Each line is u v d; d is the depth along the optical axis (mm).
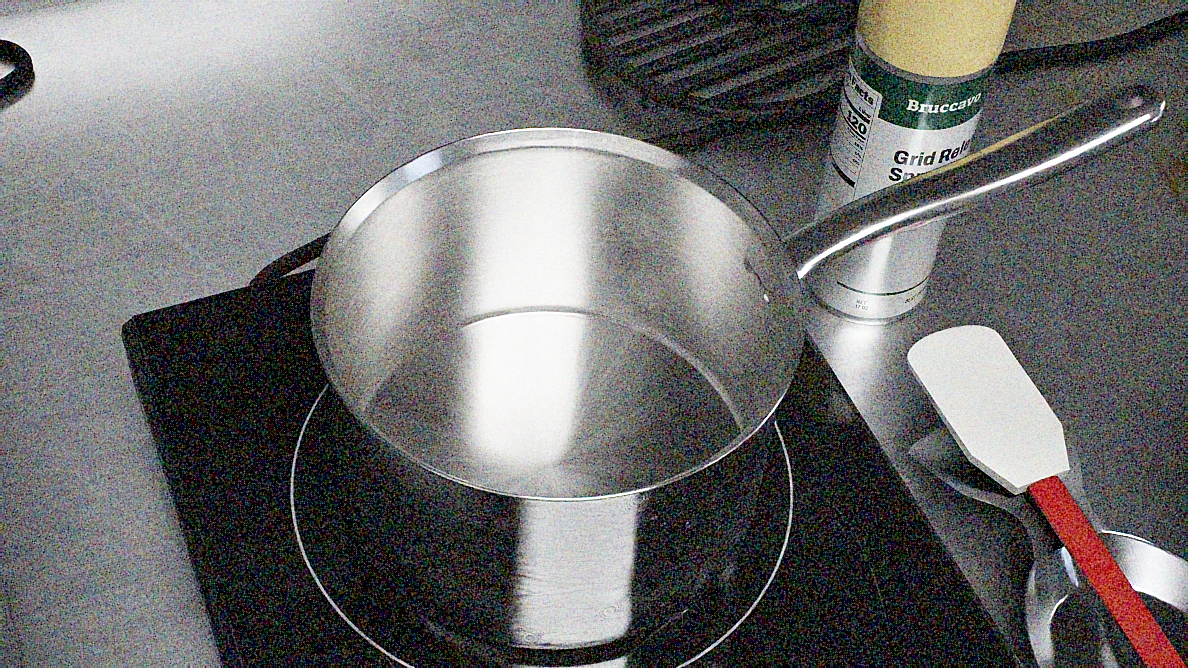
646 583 607
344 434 602
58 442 764
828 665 637
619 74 927
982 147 926
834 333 832
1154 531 764
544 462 685
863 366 819
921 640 646
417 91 931
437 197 662
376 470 587
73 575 720
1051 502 737
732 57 964
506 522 566
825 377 729
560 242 705
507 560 584
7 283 824
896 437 792
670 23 981
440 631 638
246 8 969
